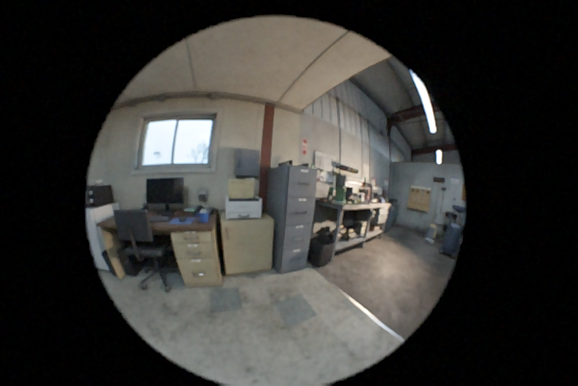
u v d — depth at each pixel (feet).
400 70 3.541
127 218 1.978
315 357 1.423
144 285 2.372
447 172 5.198
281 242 4.530
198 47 1.480
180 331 1.610
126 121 2.605
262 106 5.118
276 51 2.106
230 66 2.653
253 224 4.241
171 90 3.068
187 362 0.892
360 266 4.950
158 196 3.618
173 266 4.045
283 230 4.412
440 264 3.011
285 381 0.885
